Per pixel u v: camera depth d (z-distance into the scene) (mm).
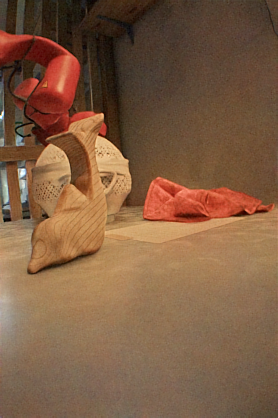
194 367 75
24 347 92
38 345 94
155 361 81
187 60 803
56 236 207
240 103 673
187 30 770
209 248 233
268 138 624
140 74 1017
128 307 127
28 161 974
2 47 349
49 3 955
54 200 456
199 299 128
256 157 664
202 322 104
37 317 120
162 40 880
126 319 114
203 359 79
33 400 62
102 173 447
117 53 1133
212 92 748
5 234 476
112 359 84
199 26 727
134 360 82
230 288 137
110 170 451
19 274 198
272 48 556
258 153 657
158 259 214
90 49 1106
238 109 685
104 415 57
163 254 229
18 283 175
